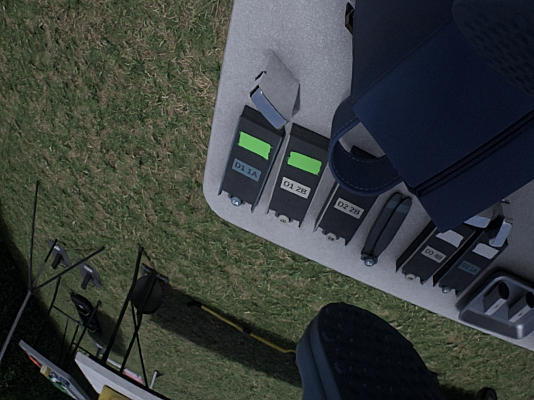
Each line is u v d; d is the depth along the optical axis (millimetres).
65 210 2205
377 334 85
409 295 479
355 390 63
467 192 162
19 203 2423
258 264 1898
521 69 60
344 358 71
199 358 3173
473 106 133
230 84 350
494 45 62
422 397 71
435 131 148
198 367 3369
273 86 293
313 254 480
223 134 393
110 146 1649
